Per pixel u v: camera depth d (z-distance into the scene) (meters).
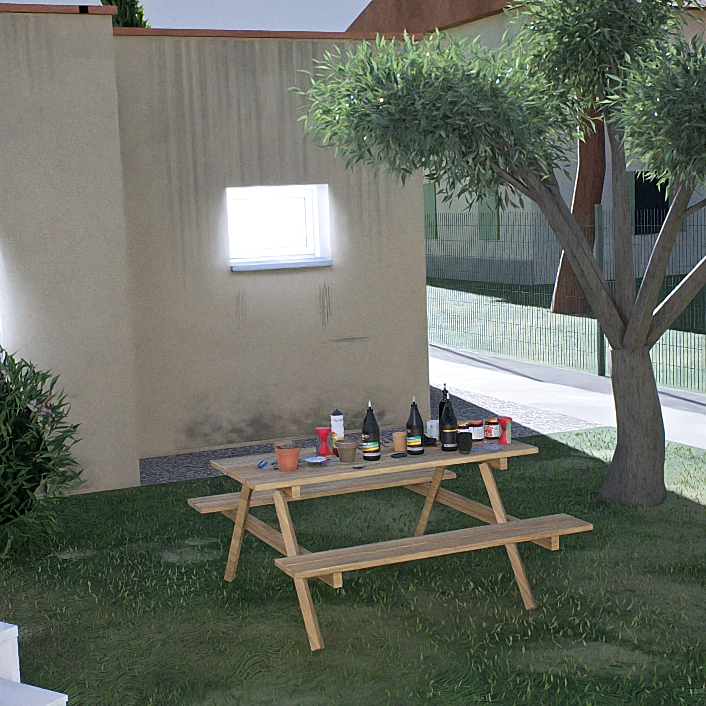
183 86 10.043
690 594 6.218
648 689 5.055
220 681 5.316
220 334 10.357
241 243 10.674
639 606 6.068
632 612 5.986
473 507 6.496
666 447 9.689
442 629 5.853
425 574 6.723
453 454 6.182
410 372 11.103
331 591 6.493
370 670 5.377
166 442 10.254
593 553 6.991
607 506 8.025
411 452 6.203
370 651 5.604
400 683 5.219
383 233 10.874
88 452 8.988
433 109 7.193
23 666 5.593
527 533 5.772
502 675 5.263
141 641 5.855
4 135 8.555
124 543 7.596
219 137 10.201
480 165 7.960
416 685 5.191
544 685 5.138
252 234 10.706
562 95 8.100
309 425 10.755
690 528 7.413
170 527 7.935
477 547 5.650
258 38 10.259
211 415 10.389
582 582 6.442
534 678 5.216
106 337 8.965
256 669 5.442
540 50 8.066
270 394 10.584
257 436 10.571
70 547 7.555
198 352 10.294
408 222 10.962
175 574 6.908
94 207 8.846
